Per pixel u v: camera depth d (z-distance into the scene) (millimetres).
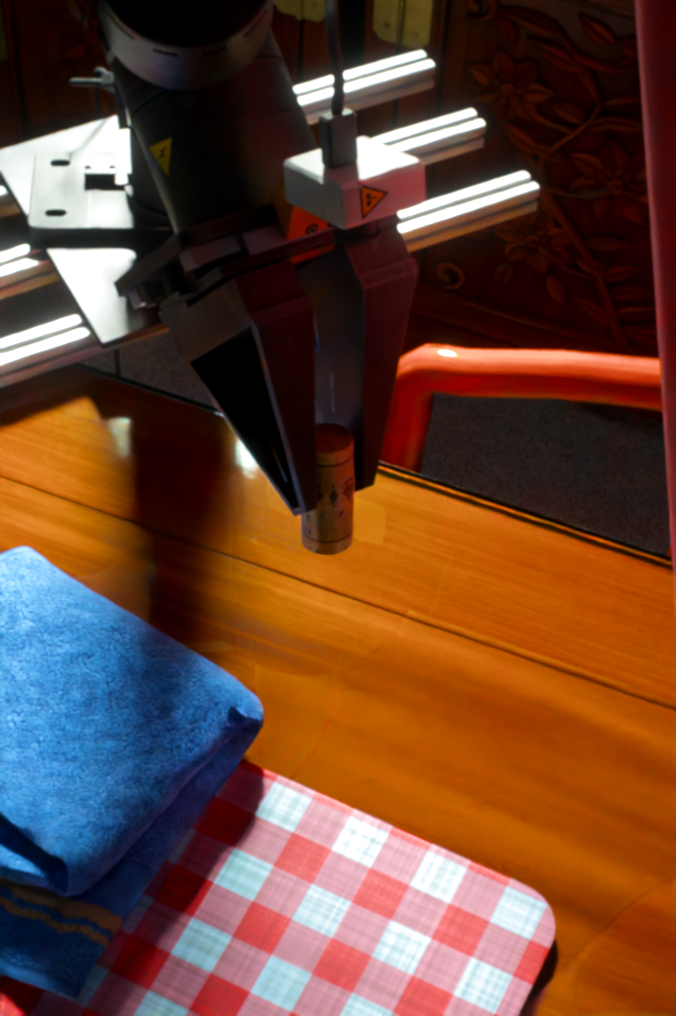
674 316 559
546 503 2155
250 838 933
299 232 674
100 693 944
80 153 1194
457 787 964
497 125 1951
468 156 1997
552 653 1018
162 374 2258
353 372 714
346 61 1996
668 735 988
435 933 904
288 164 644
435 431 2217
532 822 953
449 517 1074
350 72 1281
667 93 485
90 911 882
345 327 707
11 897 891
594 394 1164
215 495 1078
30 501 1071
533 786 966
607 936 915
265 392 724
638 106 1857
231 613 1027
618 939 914
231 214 681
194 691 936
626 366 1160
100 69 1252
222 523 1065
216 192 681
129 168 1176
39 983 869
